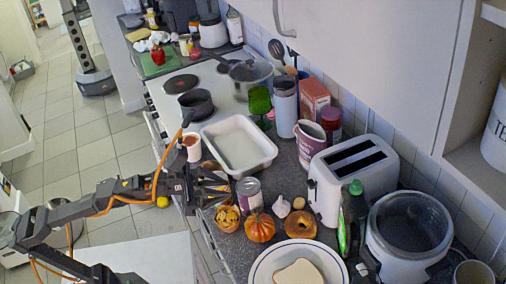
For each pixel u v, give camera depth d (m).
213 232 1.108
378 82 0.592
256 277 0.957
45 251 0.838
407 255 0.790
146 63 2.008
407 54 0.503
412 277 0.828
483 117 0.511
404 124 0.568
